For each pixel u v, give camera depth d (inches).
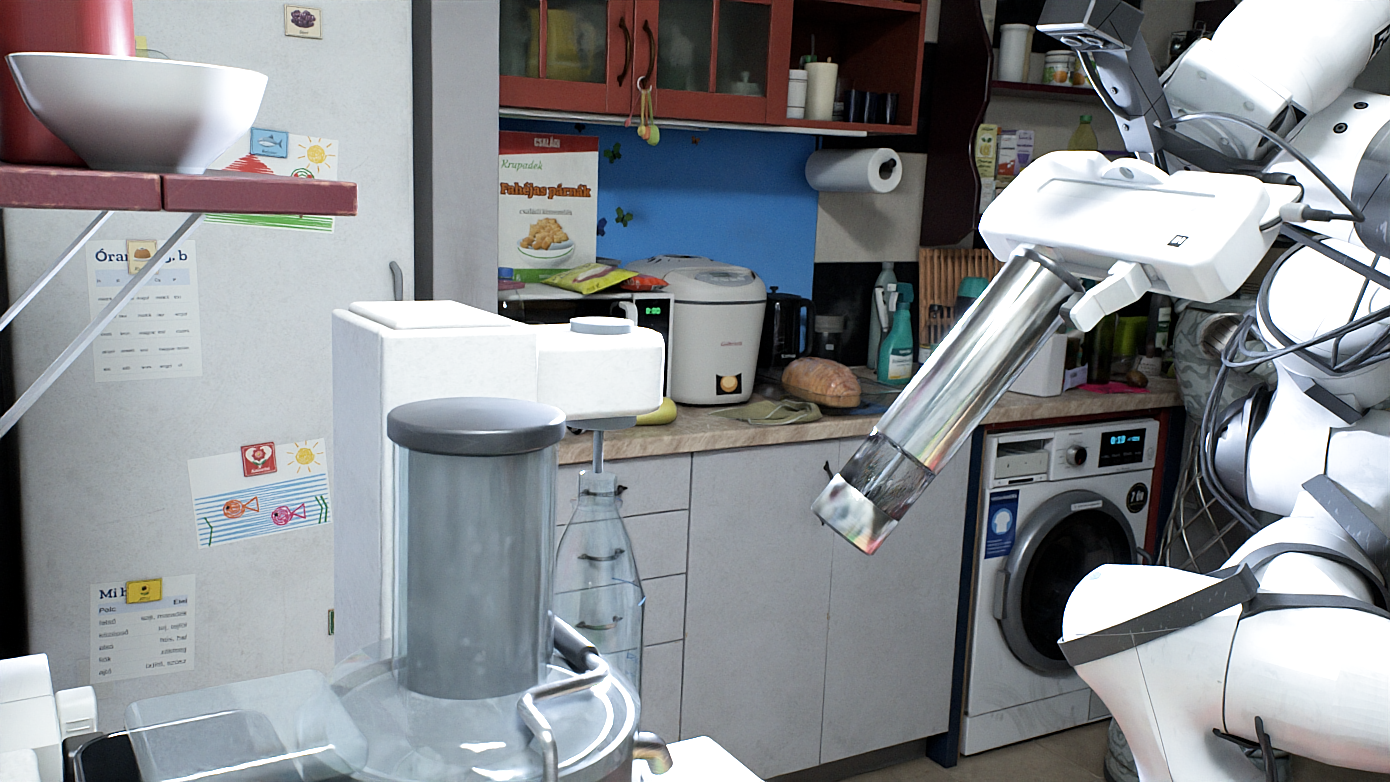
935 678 113.85
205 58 69.84
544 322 94.17
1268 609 33.64
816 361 108.24
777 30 103.55
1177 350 107.48
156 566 73.50
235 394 73.97
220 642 76.29
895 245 131.48
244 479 75.16
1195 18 148.12
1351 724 31.66
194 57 69.55
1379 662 31.66
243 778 78.76
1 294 78.00
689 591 97.47
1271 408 44.04
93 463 70.69
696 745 44.22
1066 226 30.74
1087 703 126.41
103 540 71.73
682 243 117.61
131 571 72.84
